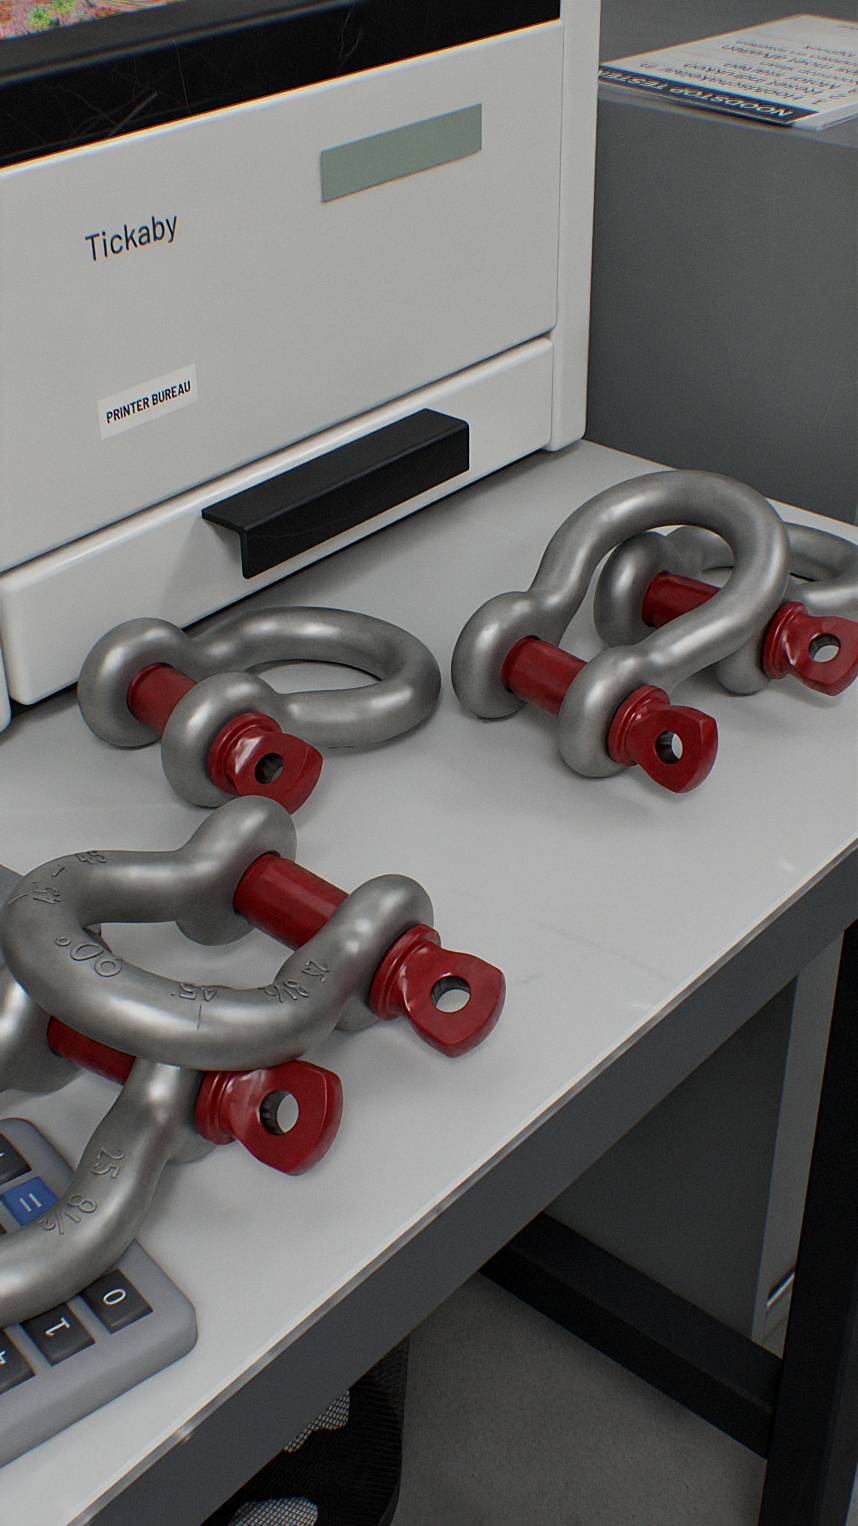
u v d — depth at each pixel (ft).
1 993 1.730
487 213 2.694
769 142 2.894
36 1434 1.468
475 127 2.599
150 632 2.280
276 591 2.720
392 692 2.299
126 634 2.267
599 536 2.419
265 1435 1.597
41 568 2.281
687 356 3.177
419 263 2.618
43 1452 1.477
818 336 2.986
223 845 1.872
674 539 2.623
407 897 1.834
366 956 1.795
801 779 2.283
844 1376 3.425
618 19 3.607
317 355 2.525
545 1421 4.351
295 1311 1.595
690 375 3.190
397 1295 1.691
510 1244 4.012
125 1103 1.641
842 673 2.334
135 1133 1.612
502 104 2.632
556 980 1.965
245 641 2.422
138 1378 1.522
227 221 2.310
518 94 2.651
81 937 1.623
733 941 2.020
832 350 2.980
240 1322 1.586
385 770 2.312
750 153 2.925
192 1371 1.543
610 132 3.085
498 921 2.052
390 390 2.670
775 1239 4.112
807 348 3.009
